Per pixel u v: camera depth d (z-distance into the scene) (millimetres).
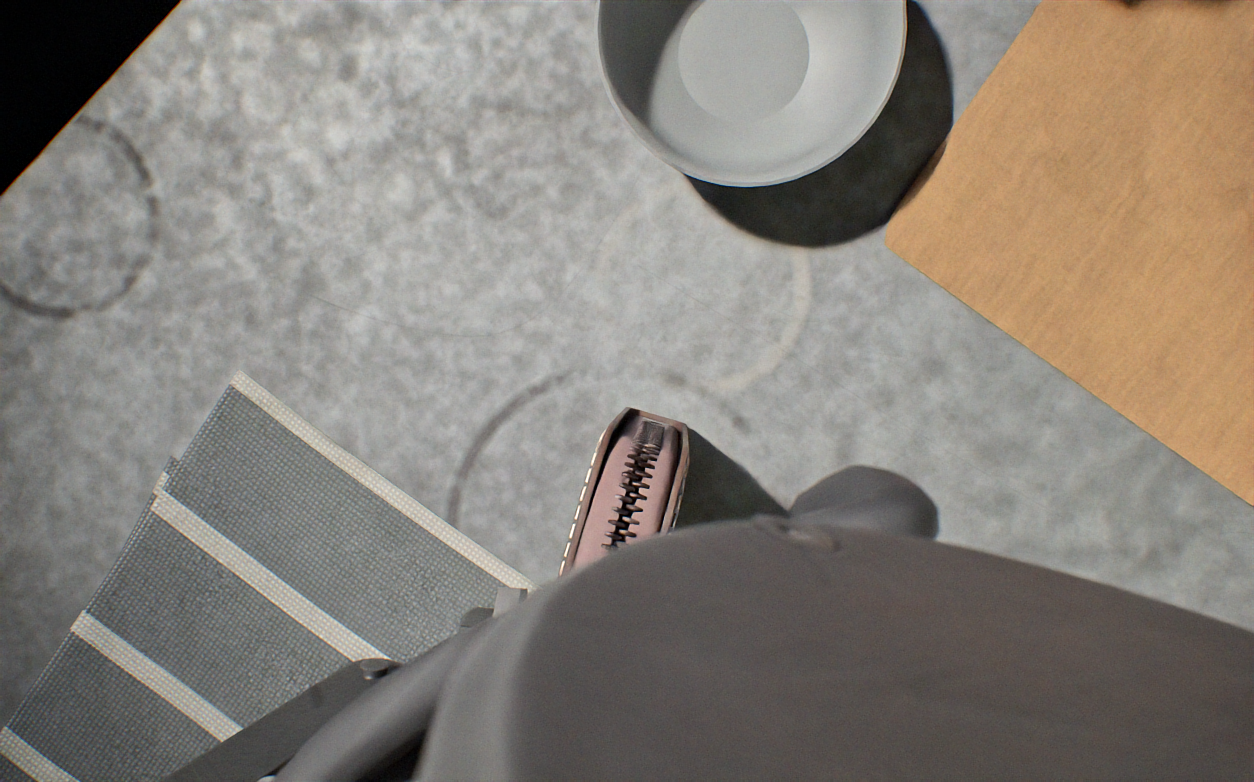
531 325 321
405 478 326
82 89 1201
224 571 327
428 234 321
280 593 327
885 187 312
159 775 333
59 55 1201
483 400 323
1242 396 308
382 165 321
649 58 306
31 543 334
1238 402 308
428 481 325
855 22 299
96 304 329
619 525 222
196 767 165
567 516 323
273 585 327
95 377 330
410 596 325
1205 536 312
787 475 319
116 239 327
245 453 326
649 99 305
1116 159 307
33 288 330
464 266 321
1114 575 314
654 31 306
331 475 325
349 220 322
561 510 323
